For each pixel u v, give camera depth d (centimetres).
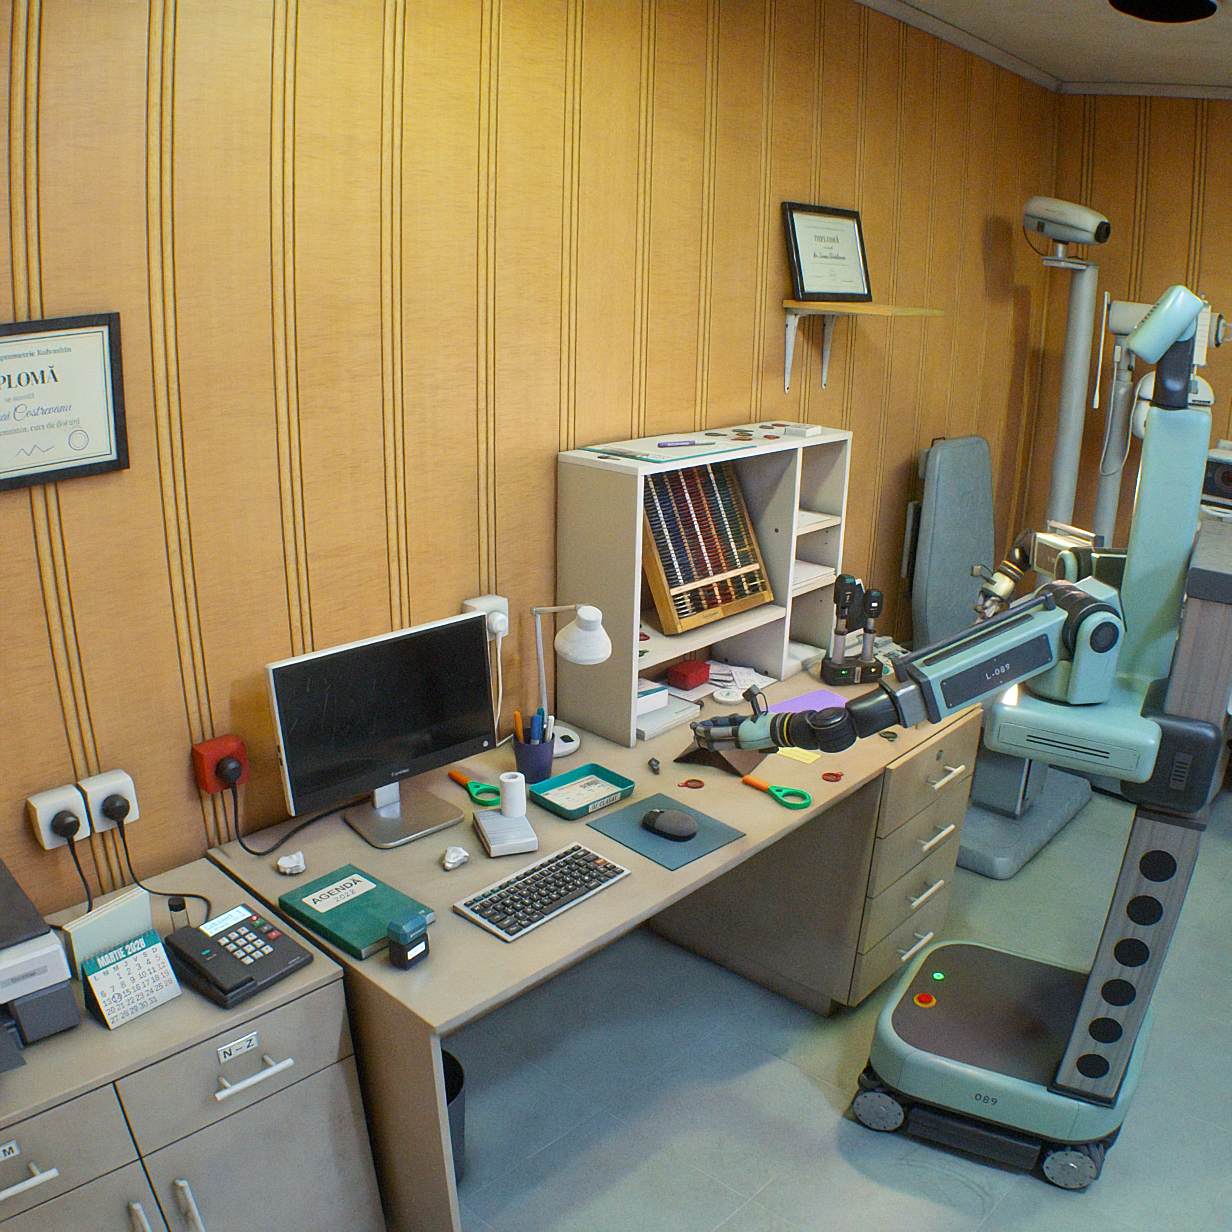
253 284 164.0
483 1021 249.1
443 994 149.6
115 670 163.9
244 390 168.4
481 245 195.1
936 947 238.4
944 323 332.0
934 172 306.5
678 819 193.0
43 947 128.8
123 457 154.1
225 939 153.0
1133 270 360.9
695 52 220.7
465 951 159.9
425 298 189.5
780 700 256.1
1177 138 334.3
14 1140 117.5
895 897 243.9
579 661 201.6
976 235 335.0
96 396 148.6
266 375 170.6
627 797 209.0
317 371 177.5
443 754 200.4
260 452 173.8
